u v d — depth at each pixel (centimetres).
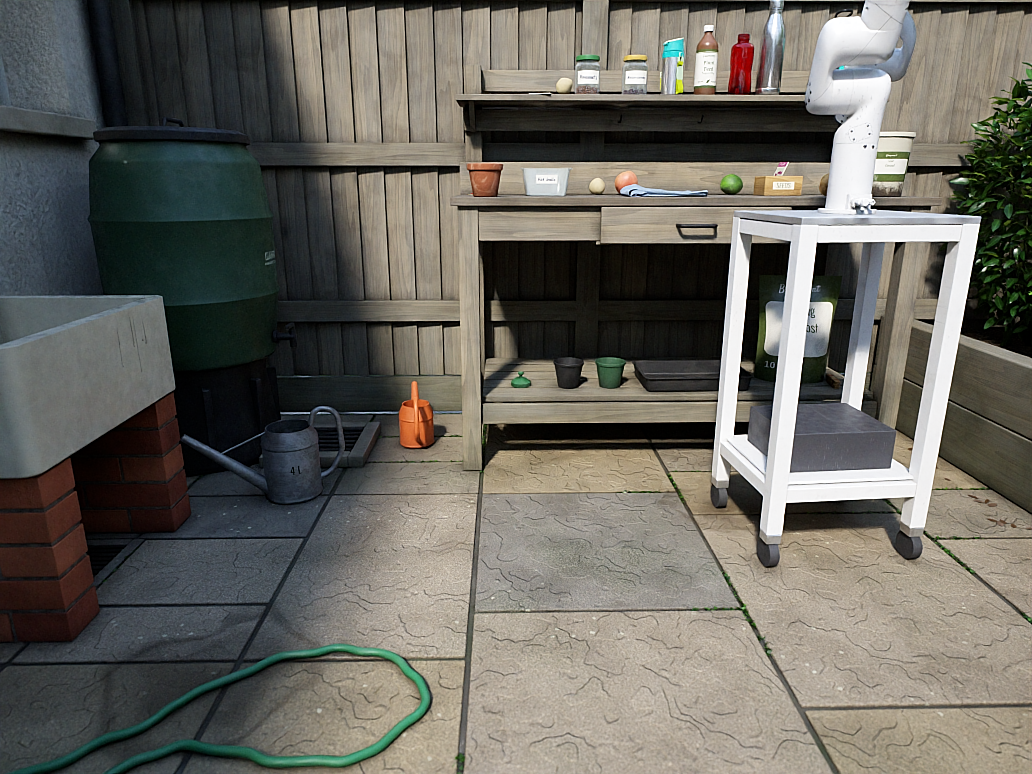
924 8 244.8
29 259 199.8
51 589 136.9
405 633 143.5
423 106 250.0
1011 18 246.1
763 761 111.7
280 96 248.2
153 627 145.3
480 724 119.4
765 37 228.8
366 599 155.2
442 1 240.9
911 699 125.2
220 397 219.3
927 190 262.2
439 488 211.4
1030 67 250.7
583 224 203.5
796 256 147.0
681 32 244.8
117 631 144.0
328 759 110.1
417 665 134.0
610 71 242.7
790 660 135.4
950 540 180.8
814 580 162.6
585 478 218.7
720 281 269.7
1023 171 220.2
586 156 253.4
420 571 166.4
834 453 168.1
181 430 216.2
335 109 249.9
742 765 111.0
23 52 214.6
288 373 276.4
